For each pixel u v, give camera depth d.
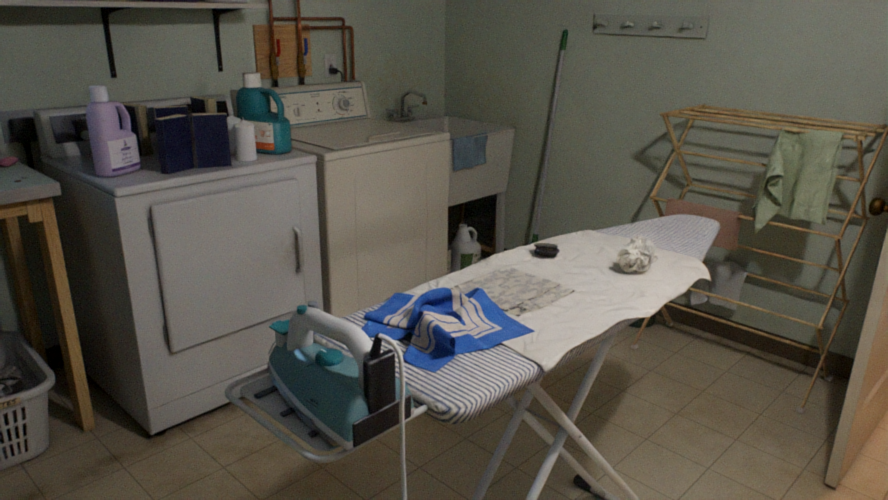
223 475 2.220
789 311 2.964
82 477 2.202
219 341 2.460
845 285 2.783
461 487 2.182
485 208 4.003
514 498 2.137
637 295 1.387
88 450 2.333
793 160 2.442
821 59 2.651
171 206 2.173
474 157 3.389
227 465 2.268
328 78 3.459
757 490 2.194
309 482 2.193
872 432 2.480
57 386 2.713
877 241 2.665
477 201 4.038
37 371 2.363
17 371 2.423
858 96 2.594
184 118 2.246
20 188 2.036
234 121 2.486
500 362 1.125
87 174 2.212
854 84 2.594
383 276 2.965
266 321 2.588
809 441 2.447
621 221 3.439
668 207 2.791
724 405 2.658
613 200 3.443
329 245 2.706
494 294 1.375
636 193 3.343
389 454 2.335
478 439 2.423
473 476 2.233
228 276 2.386
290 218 2.513
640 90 3.201
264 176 2.424
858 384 2.070
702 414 2.596
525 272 1.488
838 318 2.708
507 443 1.570
